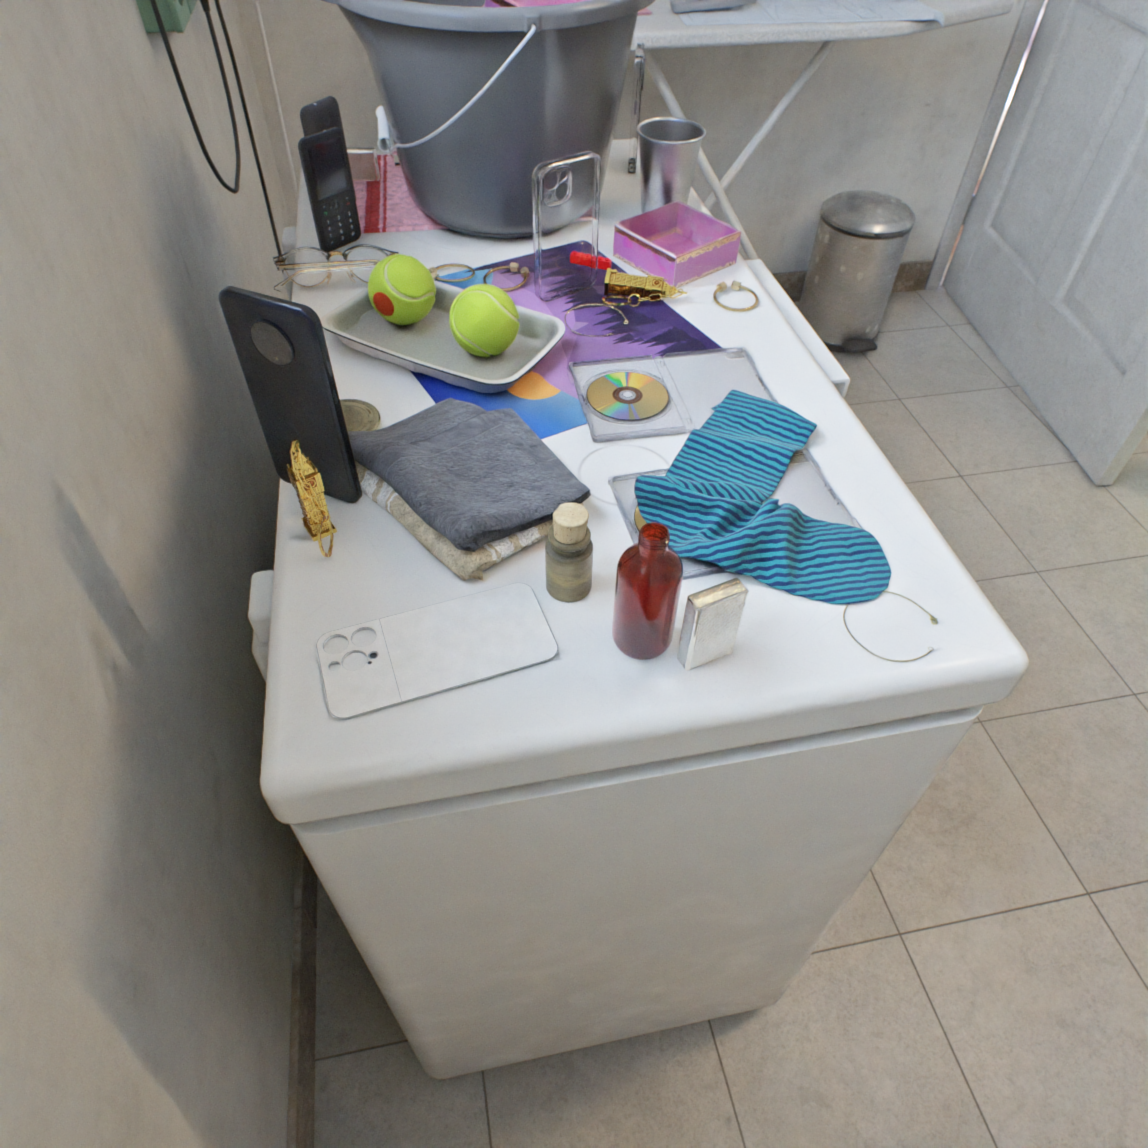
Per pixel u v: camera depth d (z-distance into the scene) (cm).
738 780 59.8
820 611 58.5
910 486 197.6
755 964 97.8
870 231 211.1
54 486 62.9
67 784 58.6
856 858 77.3
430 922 68.0
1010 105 224.0
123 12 96.3
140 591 77.1
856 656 55.8
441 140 86.6
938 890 130.6
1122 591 175.2
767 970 101.0
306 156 86.1
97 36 86.3
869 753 60.9
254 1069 90.8
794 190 231.2
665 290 86.1
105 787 64.5
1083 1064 114.2
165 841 74.8
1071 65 200.0
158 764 75.7
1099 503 194.4
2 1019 47.5
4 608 53.7
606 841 63.1
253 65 184.1
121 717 69.1
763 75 207.1
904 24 163.5
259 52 182.5
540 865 63.9
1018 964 123.2
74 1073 54.3
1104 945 125.2
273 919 106.5
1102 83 189.9
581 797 56.8
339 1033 115.5
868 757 61.3
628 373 77.8
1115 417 190.2
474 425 67.2
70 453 66.4
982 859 134.2
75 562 64.7
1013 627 168.0
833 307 228.7
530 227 94.5
